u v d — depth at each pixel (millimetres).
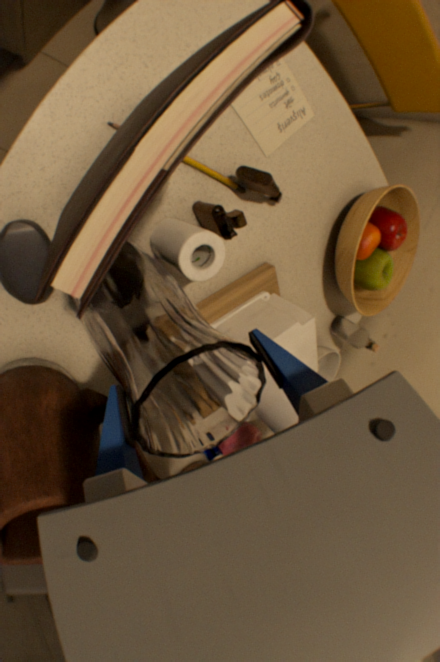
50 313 260
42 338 266
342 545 51
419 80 349
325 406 98
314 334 346
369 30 300
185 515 64
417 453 61
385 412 72
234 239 333
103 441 108
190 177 269
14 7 205
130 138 68
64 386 241
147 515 65
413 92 388
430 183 548
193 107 67
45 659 819
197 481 70
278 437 74
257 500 63
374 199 334
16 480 147
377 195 334
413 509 52
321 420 75
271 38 61
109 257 76
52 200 213
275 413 284
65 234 76
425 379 473
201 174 273
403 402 72
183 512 64
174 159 74
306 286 441
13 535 166
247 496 65
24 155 179
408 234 452
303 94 272
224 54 60
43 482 152
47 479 156
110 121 202
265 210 335
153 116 60
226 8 176
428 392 461
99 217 73
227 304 351
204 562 54
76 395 247
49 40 475
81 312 79
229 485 67
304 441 72
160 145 70
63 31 481
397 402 73
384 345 555
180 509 65
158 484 70
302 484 64
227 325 346
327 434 72
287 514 59
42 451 173
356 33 324
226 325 347
